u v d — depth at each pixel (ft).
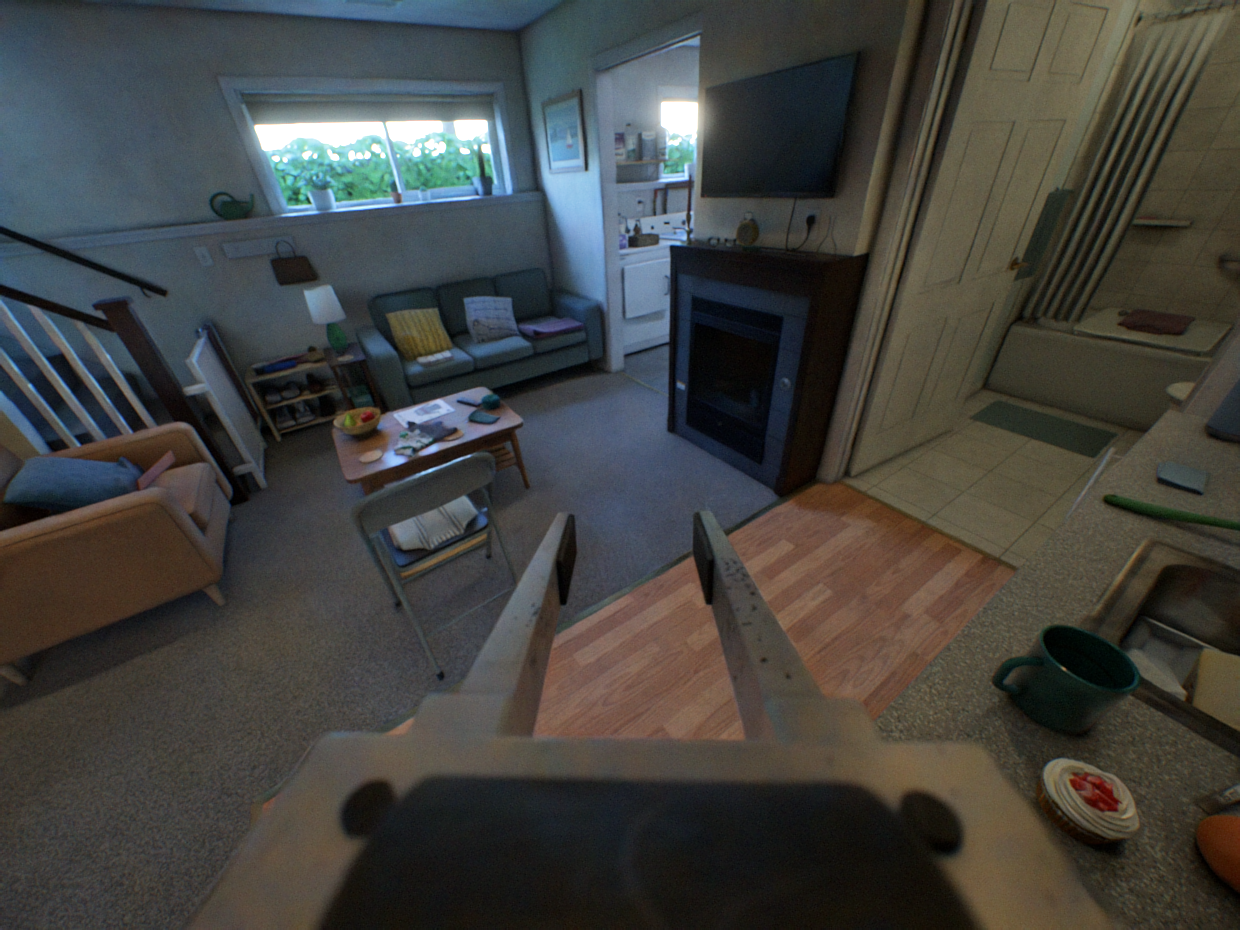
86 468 5.825
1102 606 2.064
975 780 0.180
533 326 11.780
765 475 7.867
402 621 5.964
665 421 10.200
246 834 4.054
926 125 5.117
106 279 8.723
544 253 13.323
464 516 5.223
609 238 10.955
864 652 5.182
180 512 5.632
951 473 7.920
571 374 12.941
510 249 12.735
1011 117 5.609
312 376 11.245
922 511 7.137
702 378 8.885
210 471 7.103
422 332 10.521
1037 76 5.489
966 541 6.535
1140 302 9.603
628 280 12.604
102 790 4.427
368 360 10.695
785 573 6.249
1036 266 8.471
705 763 0.192
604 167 10.134
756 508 7.455
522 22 10.283
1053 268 8.905
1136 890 1.282
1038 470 7.834
